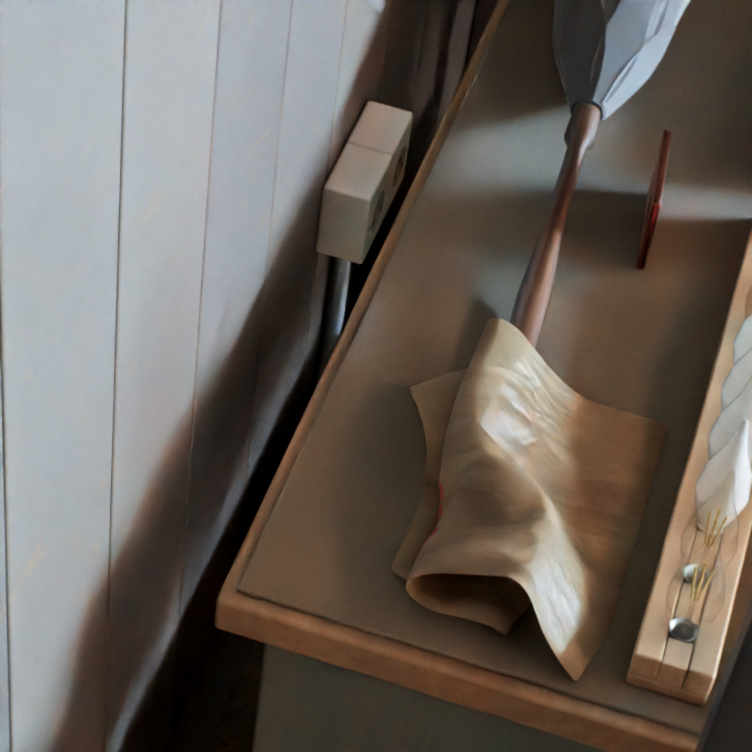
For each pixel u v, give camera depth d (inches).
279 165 58.19
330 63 60.97
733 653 42.94
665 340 59.76
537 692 50.86
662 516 55.06
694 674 50.14
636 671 50.69
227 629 52.48
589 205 63.57
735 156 65.97
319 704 54.48
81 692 53.28
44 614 47.58
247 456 66.22
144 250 46.93
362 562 52.92
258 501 70.16
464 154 64.65
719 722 43.08
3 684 45.91
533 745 52.95
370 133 67.09
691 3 71.57
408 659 51.21
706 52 69.68
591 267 61.61
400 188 80.66
